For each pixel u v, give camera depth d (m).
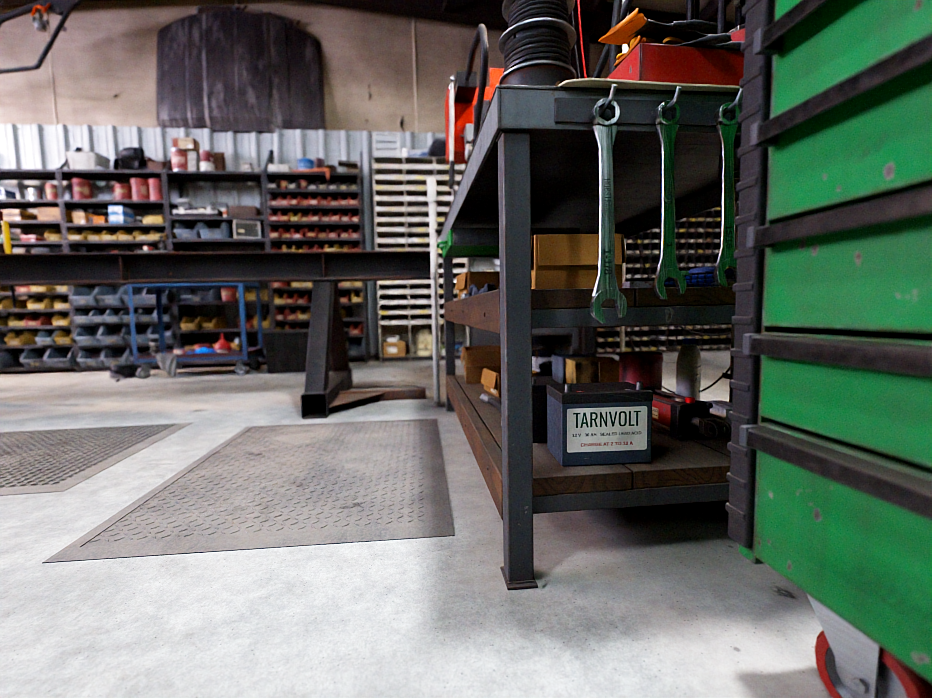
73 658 0.723
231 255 2.678
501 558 0.987
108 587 0.911
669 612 0.802
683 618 0.786
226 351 4.106
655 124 0.821
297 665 0.699
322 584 0.906
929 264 0.413
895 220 0.441
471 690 0.646
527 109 0.797
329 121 5.064
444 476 1.474
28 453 1.800
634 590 0.866
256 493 1.354
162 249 4.009
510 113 0.795
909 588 0.439
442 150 4.746
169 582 0.924
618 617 0.792
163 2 4.778
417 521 1.152
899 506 0.415
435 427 2.088
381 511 1.214
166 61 4.754
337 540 1.073
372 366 4.515
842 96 0.457
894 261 0.443
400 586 0.894
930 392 0.415
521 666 0.688
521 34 1.291
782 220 0.602
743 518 0.644
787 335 0.572
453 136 2.339
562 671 0.677
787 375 0.574
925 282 0.417
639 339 5.164
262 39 4.781
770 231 0.555
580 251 0.931
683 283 0.808
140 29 4.771
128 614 0.827
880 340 0.459
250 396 3.004
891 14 0.438
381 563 0.977
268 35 4.805
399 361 4.888
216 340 5.001
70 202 4.387
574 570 0.936
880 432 0.461
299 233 4.637
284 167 4.595
